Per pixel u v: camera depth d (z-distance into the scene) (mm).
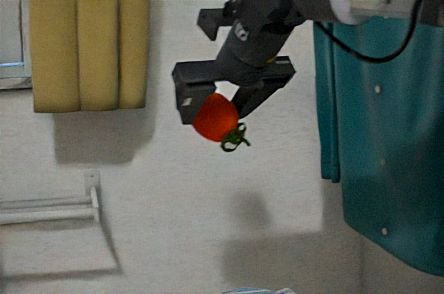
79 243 1126
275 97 1171
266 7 597
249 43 661
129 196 1135
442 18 468
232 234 1186
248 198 1184
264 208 1194
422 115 710
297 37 1166
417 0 481
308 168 1203
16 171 1087
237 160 1171
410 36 515
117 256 1144
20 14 1129
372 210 874
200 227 1171
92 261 1135
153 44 1111
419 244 727
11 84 1043
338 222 1231
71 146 1102
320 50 1003
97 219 952
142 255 1154
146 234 1151
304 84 1181
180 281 1176
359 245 1247
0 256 1098
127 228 1142
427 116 694
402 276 1088
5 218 925
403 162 762
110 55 958
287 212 1205
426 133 693
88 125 1104
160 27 1110
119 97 1008
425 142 695
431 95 681
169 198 1152
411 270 1056
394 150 778
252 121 1168
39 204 1032
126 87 1005
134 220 1143
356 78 896
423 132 705
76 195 1115
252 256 1201
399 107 755
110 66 961
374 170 869
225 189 1173
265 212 1195
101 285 1144
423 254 721
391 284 1130
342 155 936
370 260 1213
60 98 953
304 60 1175
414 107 725
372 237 869
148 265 1159
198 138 1150
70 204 1045
